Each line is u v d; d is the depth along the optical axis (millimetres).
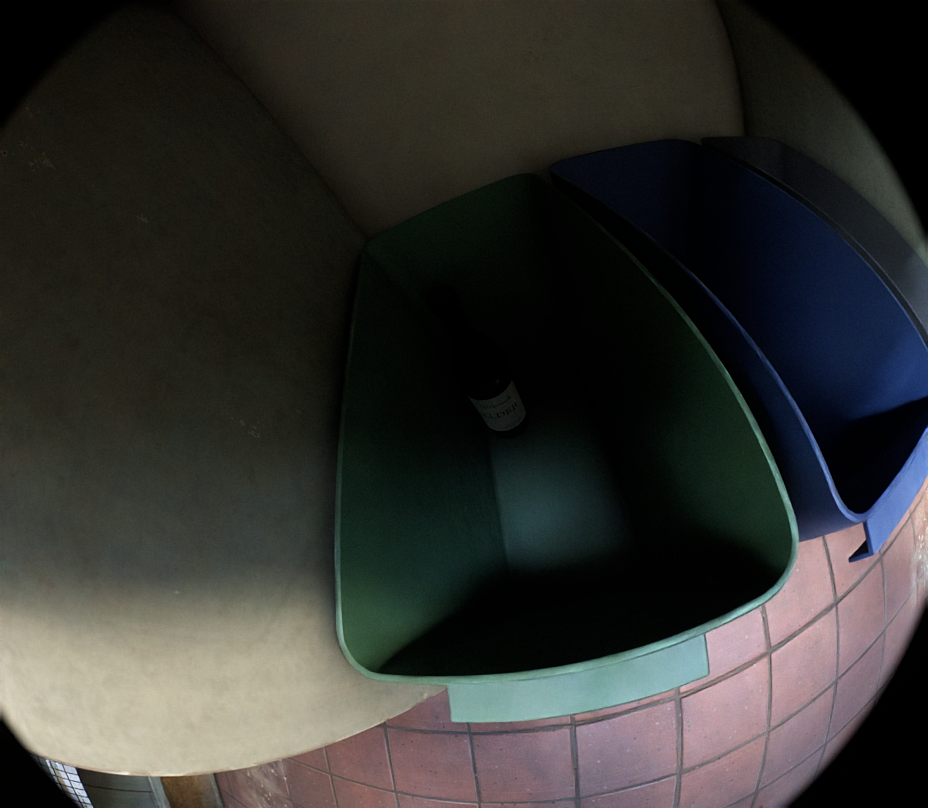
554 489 429
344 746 377
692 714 207
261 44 140
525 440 485
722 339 126
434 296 308
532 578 383
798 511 82
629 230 177
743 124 178
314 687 108
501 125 281
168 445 95
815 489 68
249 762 57
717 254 268
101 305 73
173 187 108
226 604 93
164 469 91
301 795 315
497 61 203
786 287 171
